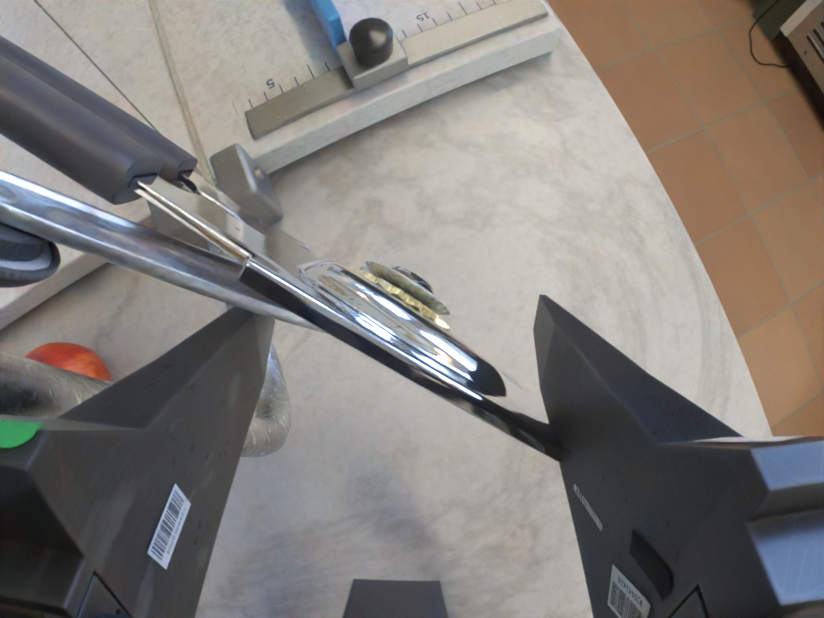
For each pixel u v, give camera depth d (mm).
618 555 83
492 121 330
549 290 315
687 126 1236
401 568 301
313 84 298
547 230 319
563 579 293
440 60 301
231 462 105
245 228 109
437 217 325
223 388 99
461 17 298
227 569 307
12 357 84
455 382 101
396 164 330
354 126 319
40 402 86
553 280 316
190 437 87
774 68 1240
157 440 76
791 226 1186
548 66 332
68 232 67
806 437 60
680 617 61
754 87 1237
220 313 326
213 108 308
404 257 323
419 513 304
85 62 321
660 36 1271
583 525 98
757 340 1160
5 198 62
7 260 61
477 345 314
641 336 308
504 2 298
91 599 56
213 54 313
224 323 106
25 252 63
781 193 1198
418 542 302
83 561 56
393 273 113
